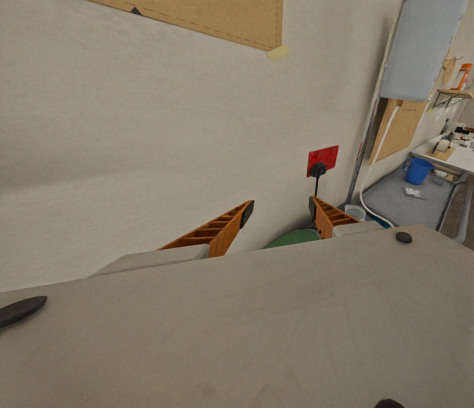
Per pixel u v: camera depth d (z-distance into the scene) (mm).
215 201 315
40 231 182
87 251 216
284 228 523
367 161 783
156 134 215
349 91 462
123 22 163
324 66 363
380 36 456
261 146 335
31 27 134
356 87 477
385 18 439
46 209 178
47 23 138
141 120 200
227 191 324
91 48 157
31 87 145
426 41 280
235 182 328
